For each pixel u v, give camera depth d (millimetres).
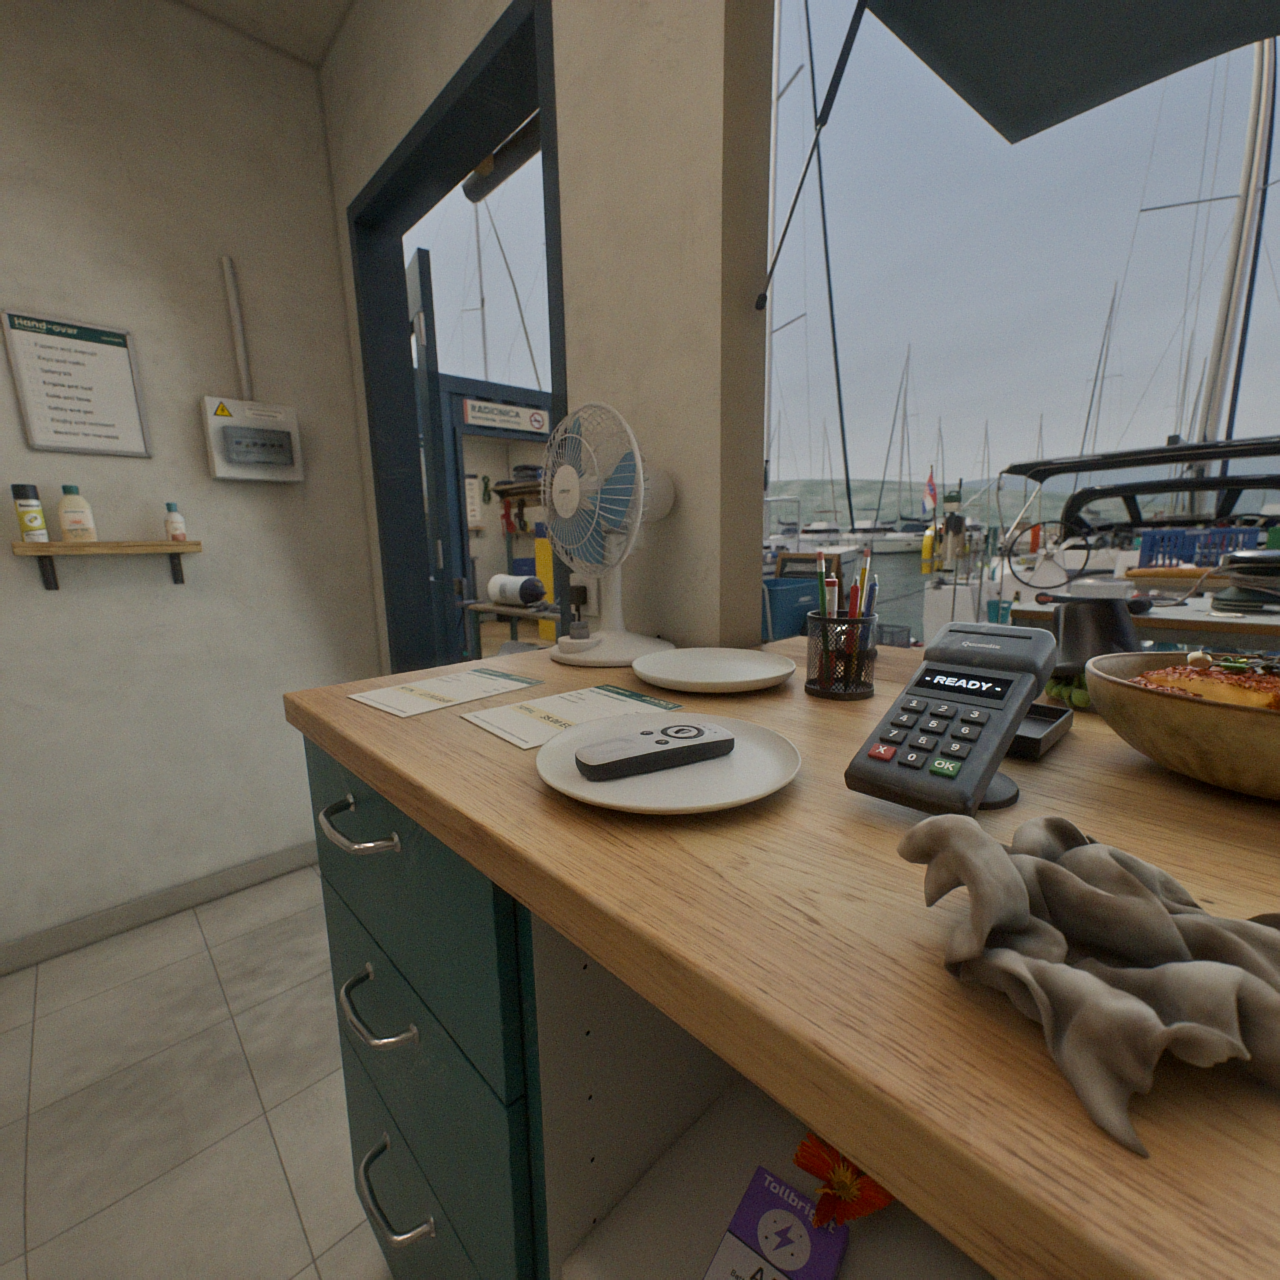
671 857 370
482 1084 518
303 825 2054
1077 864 281
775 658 862
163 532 1706
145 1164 1100
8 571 1515
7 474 1496
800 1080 239
